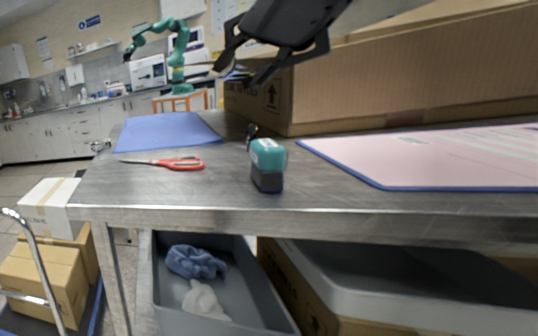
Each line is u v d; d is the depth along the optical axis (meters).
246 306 0.741
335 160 0.369
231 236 0.927
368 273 0.564
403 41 0.387
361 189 0.297
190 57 2.500
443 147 0.333
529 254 0.569
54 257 0.954
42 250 1.017
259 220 0.312
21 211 1.104
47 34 3.402
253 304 0.742
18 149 3.712
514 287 0.421
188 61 2.521
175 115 0.901
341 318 0.495
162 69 2.480
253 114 0.646
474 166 0.283
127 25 2.928
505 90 0.363
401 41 0.388
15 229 1.959
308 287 0.584
